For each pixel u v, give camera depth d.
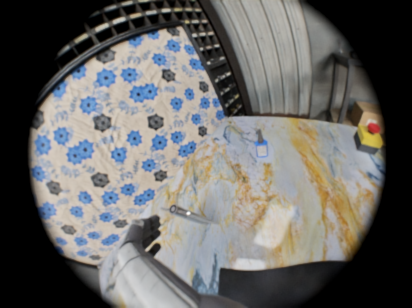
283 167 0.250
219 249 0.186
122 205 0.316
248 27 0.737
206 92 0.475
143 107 0.309
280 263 0.113
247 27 0.744
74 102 0.150
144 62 0.259
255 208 0.218
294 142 0.279
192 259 0.187
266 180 0.253
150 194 0.397
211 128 0.557
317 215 0.132
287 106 1.243
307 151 0.235
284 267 0.103
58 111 0.118
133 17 0.213
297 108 1.152
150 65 0.276
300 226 0.140
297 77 0.864
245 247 0.167
